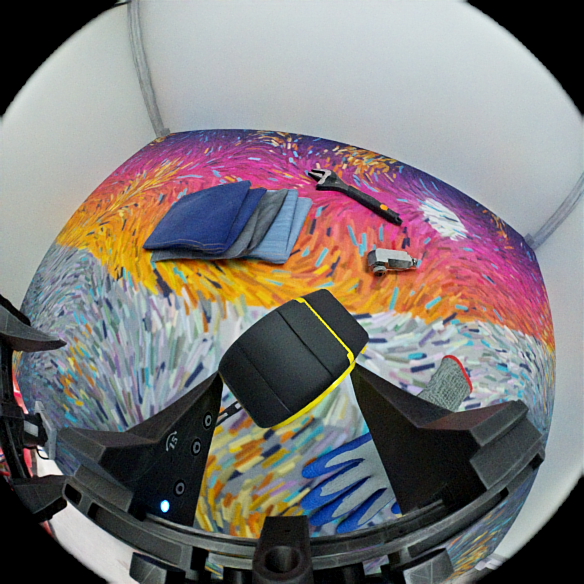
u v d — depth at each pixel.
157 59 0.225
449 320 0.231
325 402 0.192
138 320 0.222
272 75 0.306
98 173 0.374
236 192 0.274
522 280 0.272
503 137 0.191
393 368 0.206
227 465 0.158
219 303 0.236
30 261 0.230
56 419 0.133
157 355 0.205
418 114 0.283
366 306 0.239
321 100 0.346
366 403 0.082
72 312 0.219
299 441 0.174
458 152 0.307
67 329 0.206
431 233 0.300
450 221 0.322
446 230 0.308
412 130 0.326
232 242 0.241
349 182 0.348
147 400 0.181
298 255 0.268
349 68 0.246
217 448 0.166
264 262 0.262
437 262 0.273
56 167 0.211
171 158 0.410
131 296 0.237
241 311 0.233
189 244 0.232
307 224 0.293
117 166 0.432
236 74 0.311
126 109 0.322
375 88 0.272
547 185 0.173
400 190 0.350
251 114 0.427
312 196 0.323
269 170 0.359
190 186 0.341
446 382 0.175
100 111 0.239
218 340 0.217
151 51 0.186
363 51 0.194
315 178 0.339
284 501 0.141
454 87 0.173
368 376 0.084
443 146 0.318
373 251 0.247
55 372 0.170
